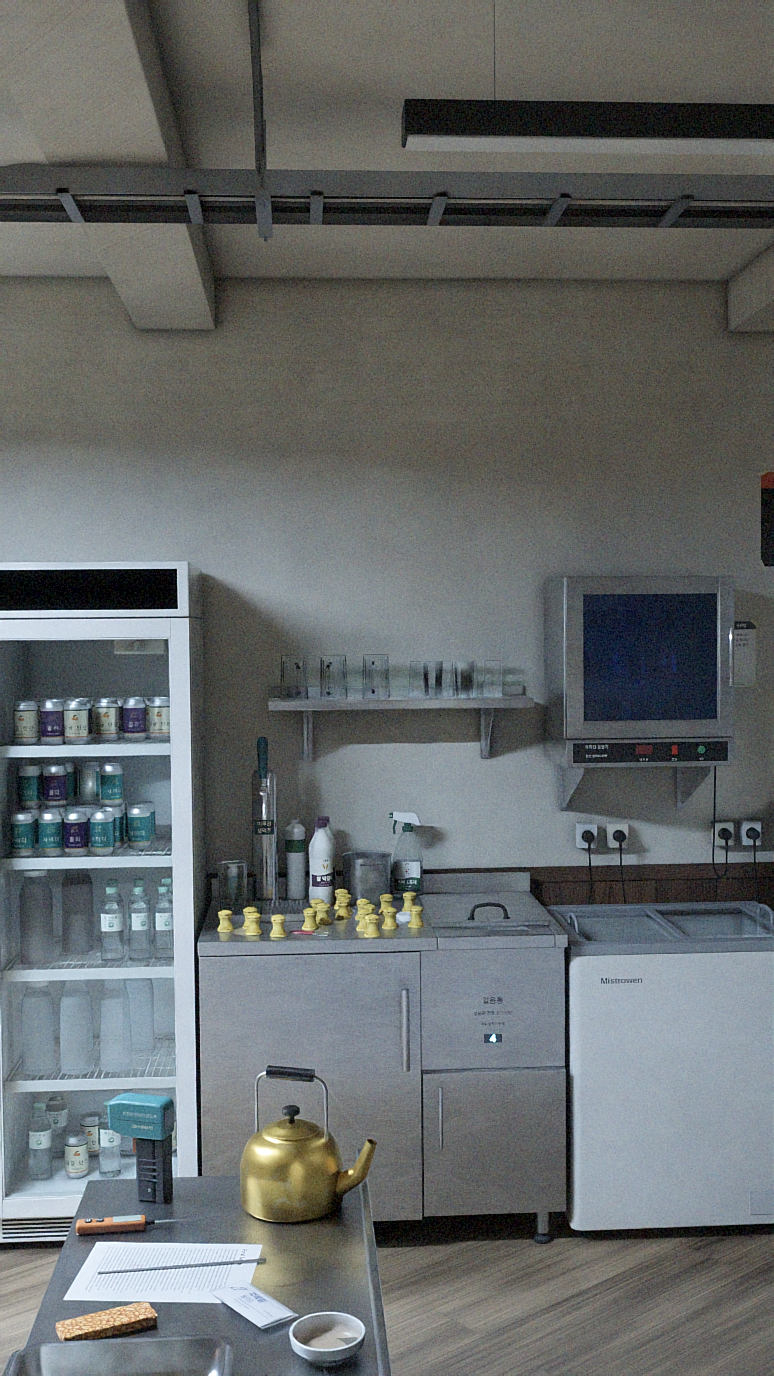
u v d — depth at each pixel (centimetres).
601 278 427.4
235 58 260.6
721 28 249.5
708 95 280.9
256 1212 202.0
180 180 270.5
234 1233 197.6
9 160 315.6
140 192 270.1
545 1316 340.0
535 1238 381.2
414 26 247.5
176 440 423.4
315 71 267.0
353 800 431.7
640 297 430.5
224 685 427.6
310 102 282.7
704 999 377.8
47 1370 158.7
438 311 426.7
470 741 433.2
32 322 419.2
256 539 426.3
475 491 429.9
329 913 400.9
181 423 423.3
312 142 305.8
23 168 268.5
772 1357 319.9
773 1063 379.8
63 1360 159.1
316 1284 182.0
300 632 428.4
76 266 407.5
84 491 422.4
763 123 221.4
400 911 402.8
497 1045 376.1
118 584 368.3
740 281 419.2
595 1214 378.5
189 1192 212.2
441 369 427.6
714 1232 386.2
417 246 389.7
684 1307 343.8
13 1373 153.4
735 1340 327.7
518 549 431.5
